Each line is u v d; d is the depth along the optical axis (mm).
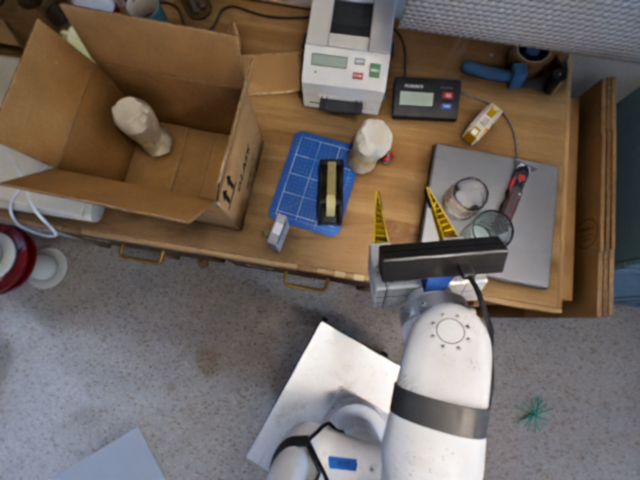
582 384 1695
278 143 970
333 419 743
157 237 920
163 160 951
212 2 1052
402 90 955
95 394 1675
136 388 1681
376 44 861
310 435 536
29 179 636
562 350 1724
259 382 1689
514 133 975
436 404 302
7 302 1751
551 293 899
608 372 1706
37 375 1689
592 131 1097
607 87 1087
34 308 1746
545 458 1635
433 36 1035
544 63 949
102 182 682
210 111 862
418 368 331
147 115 811
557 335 1737
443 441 295
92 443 1636
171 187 940
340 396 817
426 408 304
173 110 894
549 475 1622
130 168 946
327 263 910
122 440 1500
